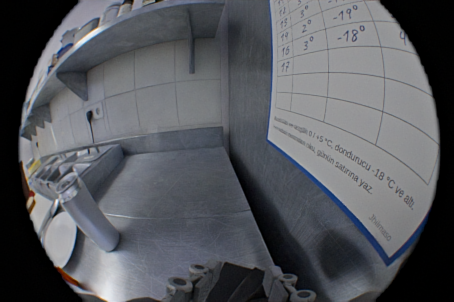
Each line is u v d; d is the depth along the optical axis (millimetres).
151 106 493
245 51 273
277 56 134
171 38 364
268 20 142
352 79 52
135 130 515
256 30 191
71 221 109
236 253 172
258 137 275
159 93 479
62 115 304
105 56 279
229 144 625
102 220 126
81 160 288
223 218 245
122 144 481
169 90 485
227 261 158
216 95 538
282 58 126
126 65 379
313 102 96
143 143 507
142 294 71
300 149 123
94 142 466
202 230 216
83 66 226
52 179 151
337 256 68
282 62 128
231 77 450
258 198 301
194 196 303
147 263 131
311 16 58
